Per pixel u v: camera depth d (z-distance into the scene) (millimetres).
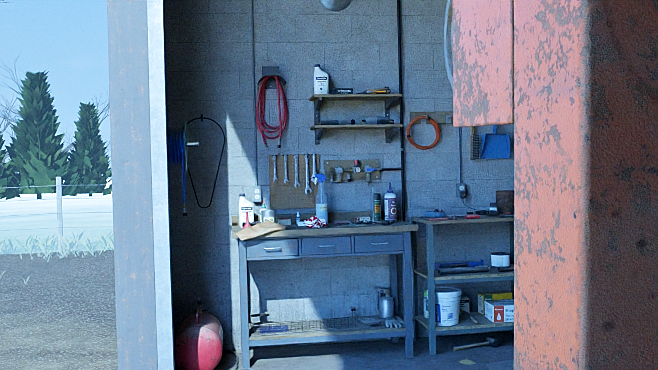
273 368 4053
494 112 330
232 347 4511
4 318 5751
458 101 382
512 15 307
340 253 4143
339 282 4622
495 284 4802
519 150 303
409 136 4619
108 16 3355
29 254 10733
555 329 273
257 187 4478
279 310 4559
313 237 4474
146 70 3387
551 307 276
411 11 4684
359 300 4647
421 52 4698
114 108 3364
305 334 4108
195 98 4456
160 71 3400
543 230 282
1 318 5753
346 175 4603
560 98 264
